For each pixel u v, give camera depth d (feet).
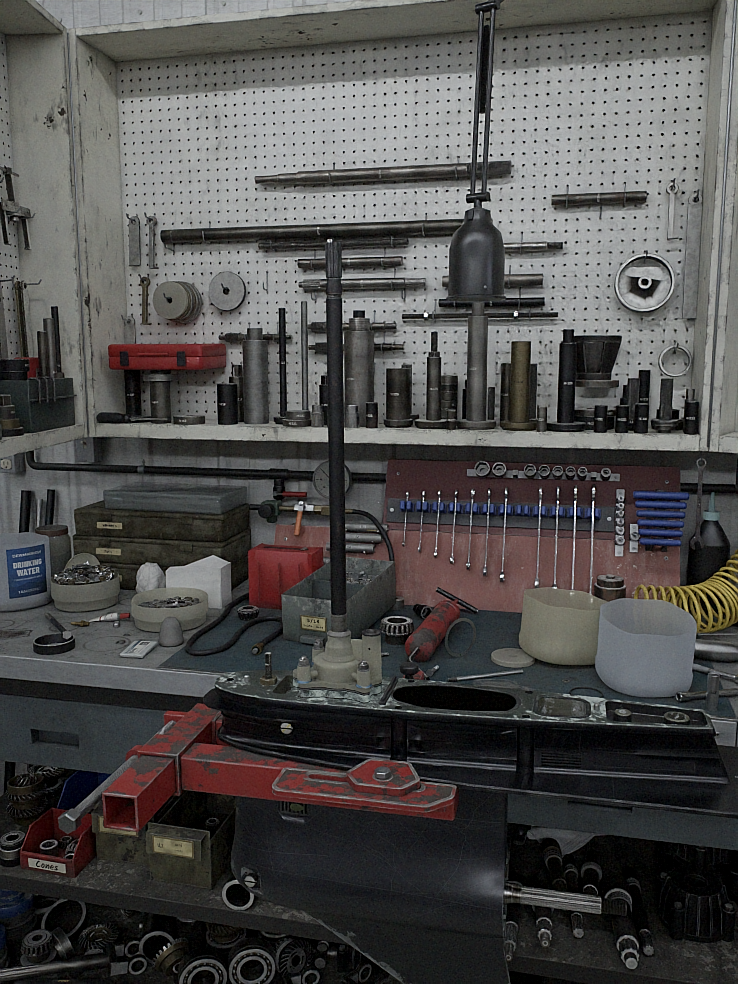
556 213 6.538
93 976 6.377
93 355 6.971
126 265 7.408
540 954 5.187
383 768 3.648
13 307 6.727
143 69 7.109
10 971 6.117
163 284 7.042
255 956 6.189
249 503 7.623
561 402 6.272
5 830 6.543
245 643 5.826
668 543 6.121
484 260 5.235
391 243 6.723
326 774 3.728
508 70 6.462
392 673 5.276
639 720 3.757
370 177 6.704
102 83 6.960
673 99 6.235
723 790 3.558
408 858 3.930
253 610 6.323
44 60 6.556
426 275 6.834
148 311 7.426
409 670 4.697
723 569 6.140
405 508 6.850
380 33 6.515
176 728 4.268
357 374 6.628
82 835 6.016
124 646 5.797
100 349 7.072
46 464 7.854
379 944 4.163
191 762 3.949
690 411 5.995
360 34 6.536
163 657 5.586
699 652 5.461
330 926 4.225
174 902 5.692
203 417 6.967
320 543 6.994
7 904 6.627
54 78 6.571
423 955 4.119
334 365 3.764
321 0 6.826
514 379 6.334
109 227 7.142
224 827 5.990
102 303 7.077
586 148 6.420
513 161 6.552
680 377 6.513
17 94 6.610
